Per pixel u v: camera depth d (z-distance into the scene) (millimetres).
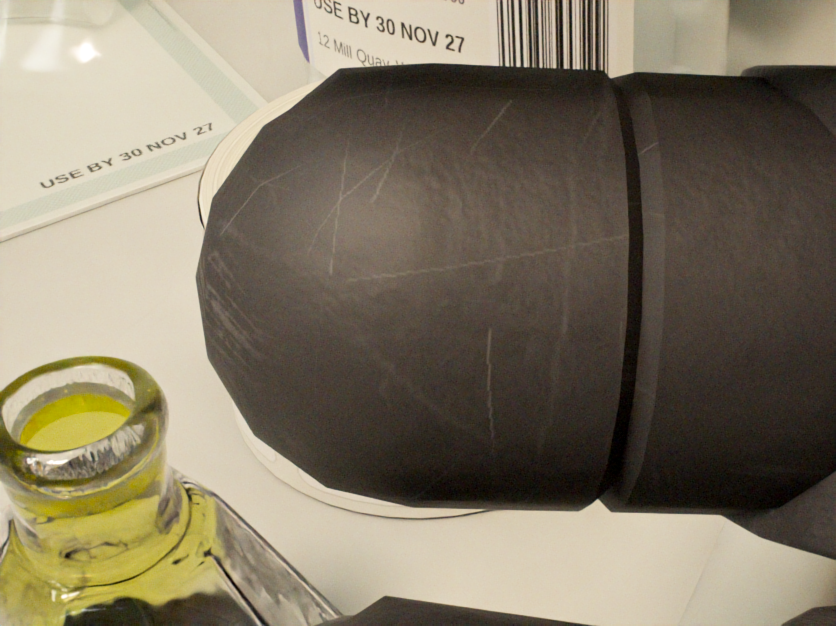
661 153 86
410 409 85
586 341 84
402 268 84
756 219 85
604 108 88
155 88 348
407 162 85
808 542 91
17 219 315
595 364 85
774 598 198
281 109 264
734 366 85
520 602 236
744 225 85
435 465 88
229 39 363
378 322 84
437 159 85
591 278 84
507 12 281
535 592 238
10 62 360
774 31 351
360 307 84
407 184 85
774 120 89
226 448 265
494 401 85
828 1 359
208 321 91
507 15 281
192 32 364
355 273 84
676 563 240
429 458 87
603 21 278
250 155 91
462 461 87
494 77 91
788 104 90
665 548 242
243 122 262
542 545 244
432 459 87
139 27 368
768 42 348
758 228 85
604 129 87
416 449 87
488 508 95
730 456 88
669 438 87
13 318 294
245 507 254
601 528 246
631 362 85
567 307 84
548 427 86
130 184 321
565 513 249
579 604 235
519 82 90
